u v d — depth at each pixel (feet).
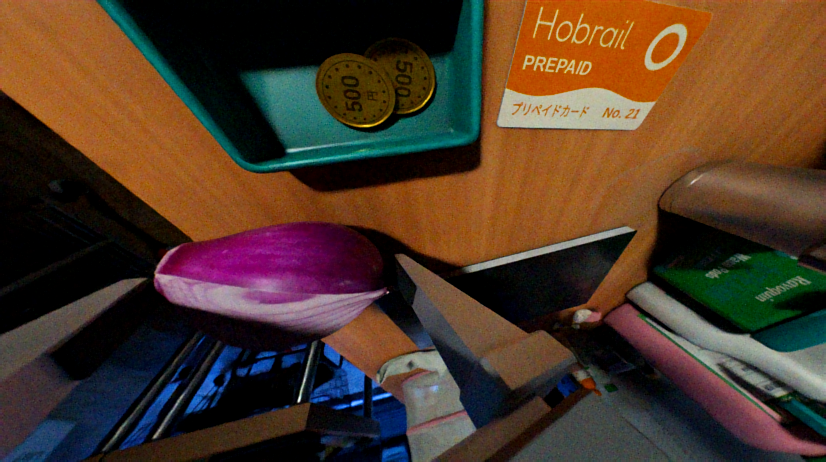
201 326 0.232
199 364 3.607
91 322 0.172
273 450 2.665
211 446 2.588
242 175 0.286
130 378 5.428
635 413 1.639
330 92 0.229
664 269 0.772
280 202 0.323
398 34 0.214
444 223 0.428
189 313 0.226
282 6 0.177
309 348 3.750
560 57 0.267
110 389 5.592
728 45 0.304
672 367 0.901
